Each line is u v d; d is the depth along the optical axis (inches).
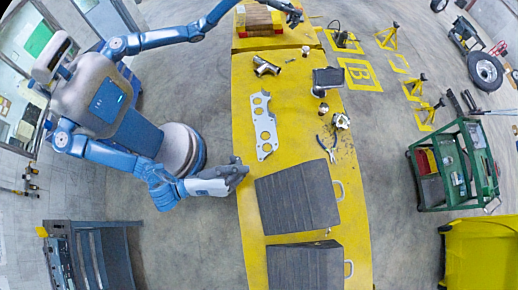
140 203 59.31
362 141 67.26
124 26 57.96
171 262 56.00
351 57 76.35
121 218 57.57
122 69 46.21
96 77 15.98
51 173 28.13
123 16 51.36
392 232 61.10
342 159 26.46
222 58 72.94
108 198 58.64
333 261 18.13
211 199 61.03
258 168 25.72
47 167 26.12
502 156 74.67
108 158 22.47
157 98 68.08
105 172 60.05
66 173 35.94
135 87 58.20
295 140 26.70
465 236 43.65
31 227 16.34
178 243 57.54
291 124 27.16
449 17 127.38
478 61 70.31
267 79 28.66
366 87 72.72
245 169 19.83
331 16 84.25
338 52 76.52
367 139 67.55
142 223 57.71
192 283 55.03
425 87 76.82
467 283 38.15
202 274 55.96
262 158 25.88
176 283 54.54
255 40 30.71
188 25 26.56
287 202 21.48
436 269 58.22
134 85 57.21
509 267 19.86
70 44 8.42
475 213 64.00
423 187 58.12
